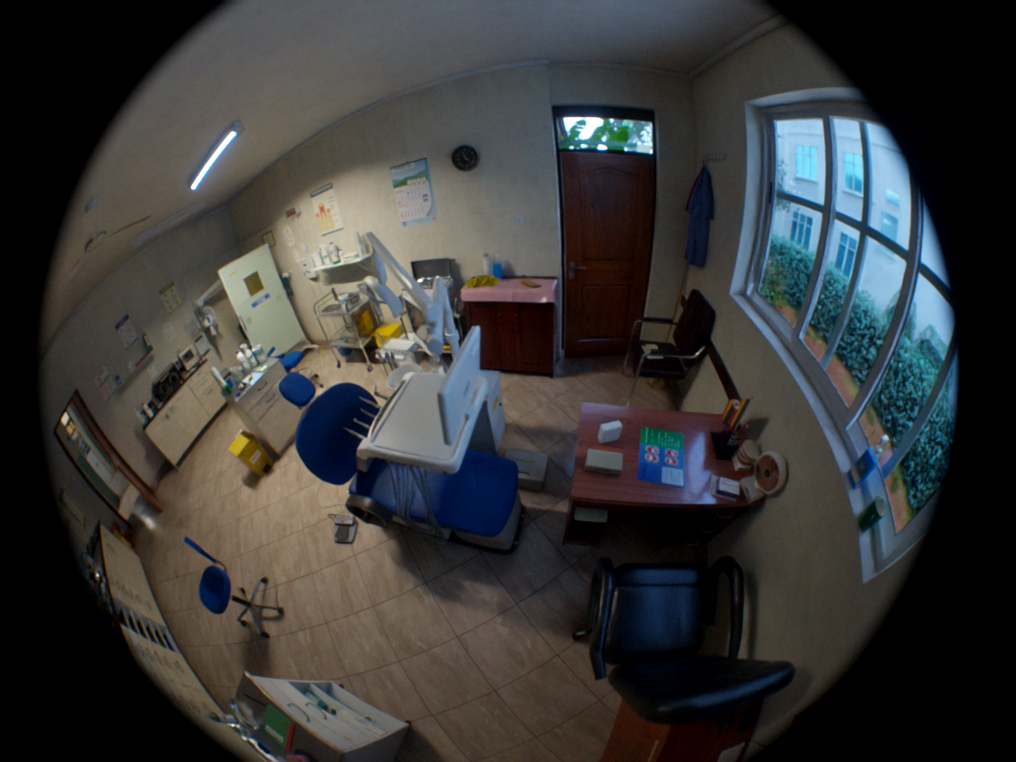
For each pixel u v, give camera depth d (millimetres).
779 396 854
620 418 1363
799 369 776
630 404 2394
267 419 2132
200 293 2657
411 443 1008
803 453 626
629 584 893
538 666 962
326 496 1950
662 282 2264
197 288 2581
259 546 1517
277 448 2239
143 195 556
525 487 1890
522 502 1829
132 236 854
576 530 1524
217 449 2396
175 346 2330
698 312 1741
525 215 2178
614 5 401
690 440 1175
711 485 965
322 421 1368
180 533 1378
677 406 2249
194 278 2484
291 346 3526
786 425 776
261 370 2118
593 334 2813
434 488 1421
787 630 297
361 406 1592
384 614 1241
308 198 2459
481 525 1250
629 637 705
